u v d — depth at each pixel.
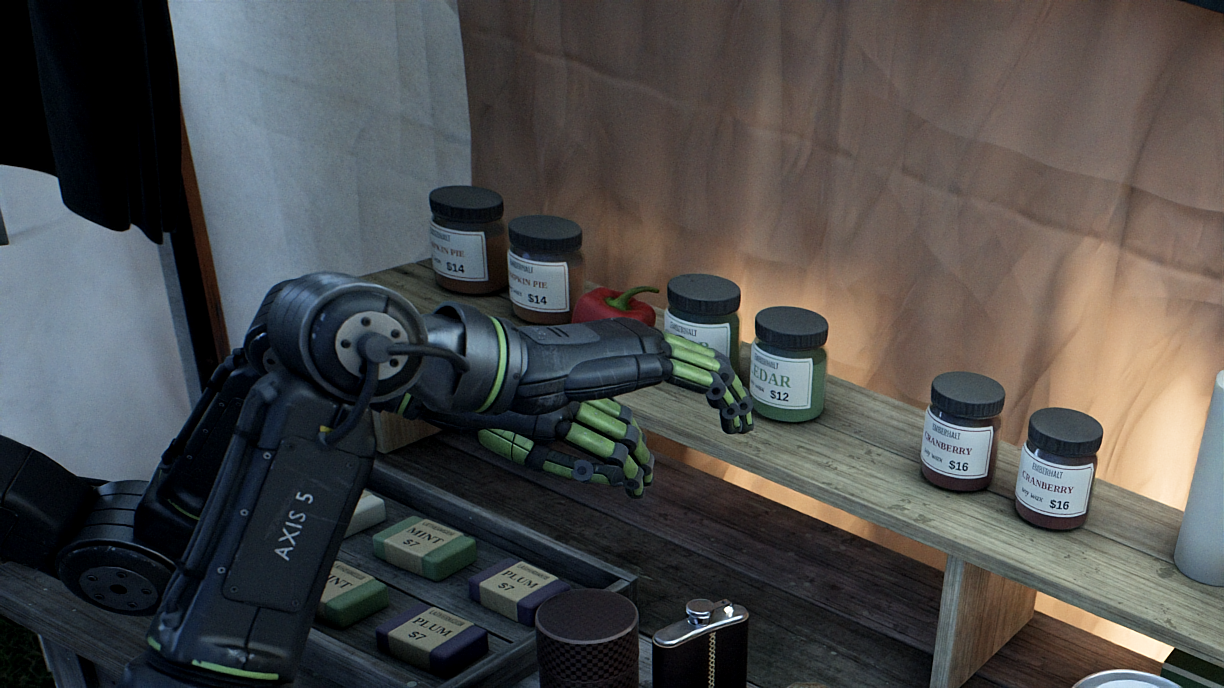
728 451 1.345
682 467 1.678
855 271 1.570
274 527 0.729
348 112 1.836
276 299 0.740
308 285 0.733
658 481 1.640
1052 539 1.319
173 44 1.403
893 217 1.528
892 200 1.519
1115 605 1.244
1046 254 1.458
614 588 1.378
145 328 2.112
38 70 1.447
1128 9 1.314
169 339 2.149
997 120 1.426
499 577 1.359
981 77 1.403
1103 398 1.510
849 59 1.449
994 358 1.547
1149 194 1.391
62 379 2.013
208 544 0.714
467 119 1.751
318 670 1.241
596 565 1.403
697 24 1.511
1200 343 1.449
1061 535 1.329
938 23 1.398
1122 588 1.270
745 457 1.340
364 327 0.726
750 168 1.556
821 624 1.465
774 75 1.499
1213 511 1.263
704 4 1.499
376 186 1.875
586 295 1.402
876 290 1.585
